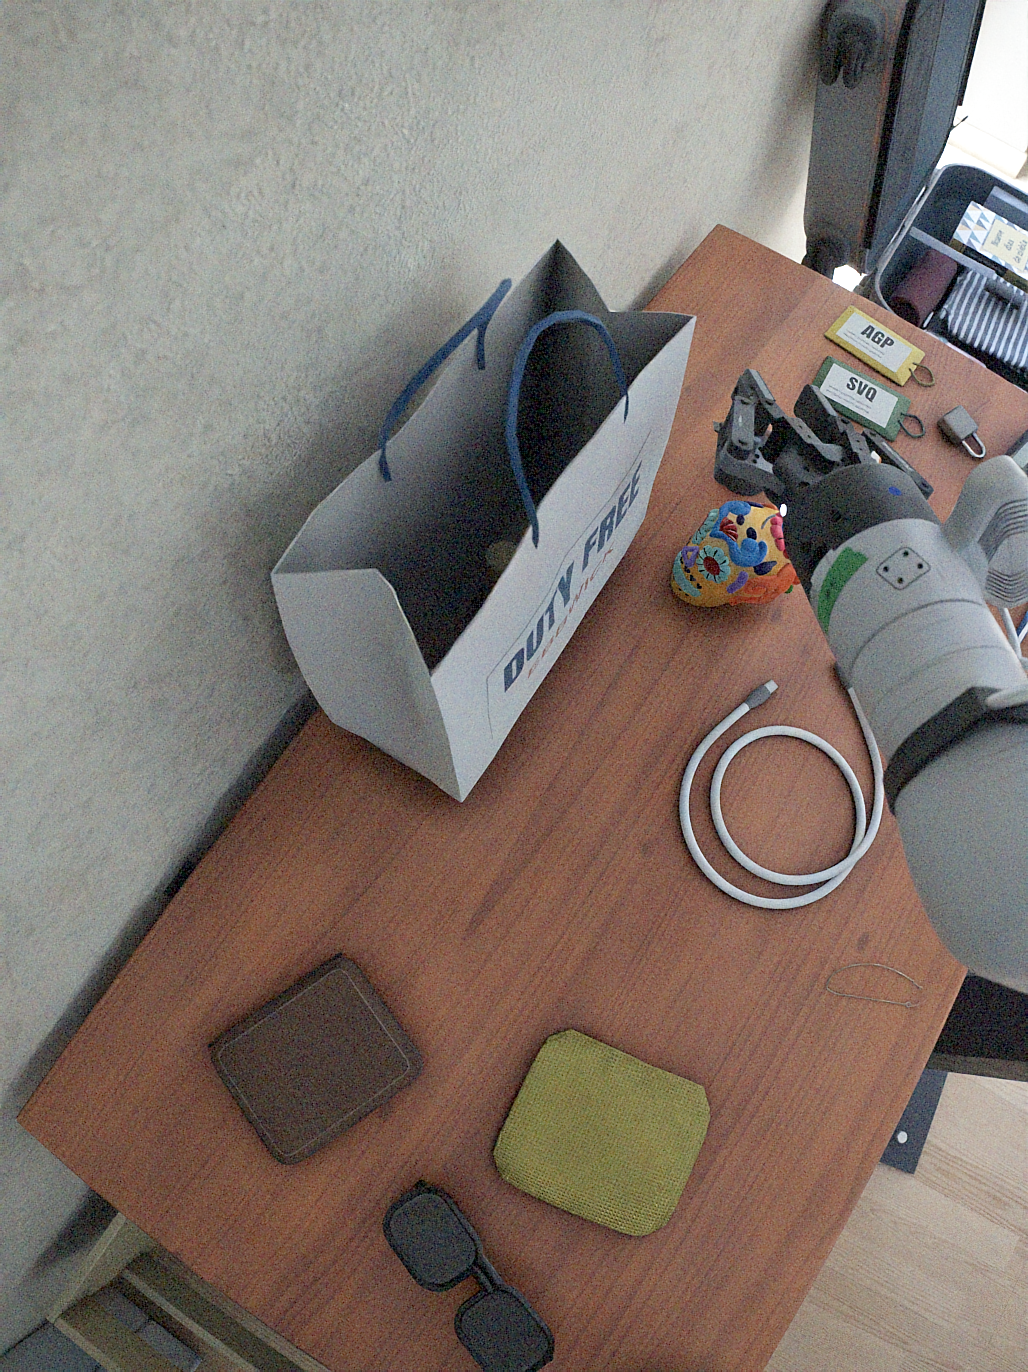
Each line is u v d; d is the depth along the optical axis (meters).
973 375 0.736
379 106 0.300
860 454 0.409
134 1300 1.021
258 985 0.502
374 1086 0.466
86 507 0.292
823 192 0.894
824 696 0.599
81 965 0.485
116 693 0.376
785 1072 0.499
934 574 0.321
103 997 0.491
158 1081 0.475
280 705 0.563
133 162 0.220
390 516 0.439
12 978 0.413
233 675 0.476
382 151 0.320
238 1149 0.463
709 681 0.598
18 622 0.290
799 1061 0.502
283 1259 0.440
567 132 0.448
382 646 0.410
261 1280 0.434
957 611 0.310
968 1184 1.145
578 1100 0.476
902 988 0.522
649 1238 0.457
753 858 0.552
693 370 0.709
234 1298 0.428
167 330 0.278
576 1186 0.457
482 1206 0.460
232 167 0.256
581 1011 0.509
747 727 0.587
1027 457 0.669
